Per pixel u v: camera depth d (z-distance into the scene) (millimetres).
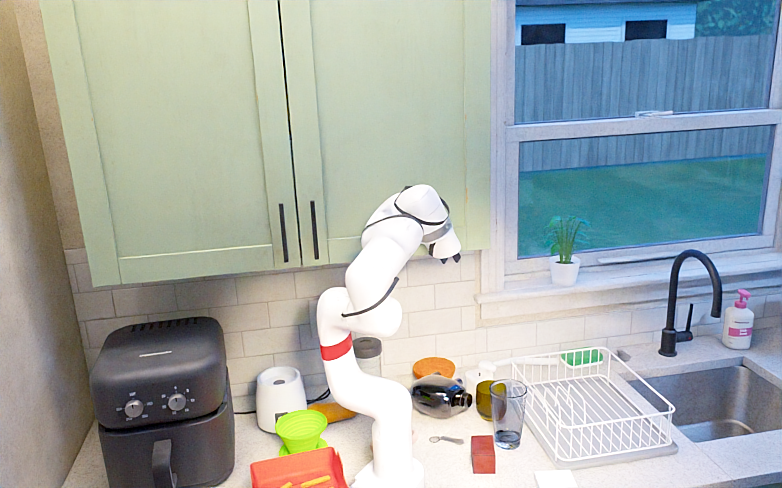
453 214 1428
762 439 1506
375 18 1280
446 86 1346
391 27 1291
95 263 1300
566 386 1767
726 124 1941
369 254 1142
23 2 1435
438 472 1434
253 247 1354
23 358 1309
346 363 1287
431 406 1613
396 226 1191
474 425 1606
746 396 1901
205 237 1336
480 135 1381
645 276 1928
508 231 1901
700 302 2000
